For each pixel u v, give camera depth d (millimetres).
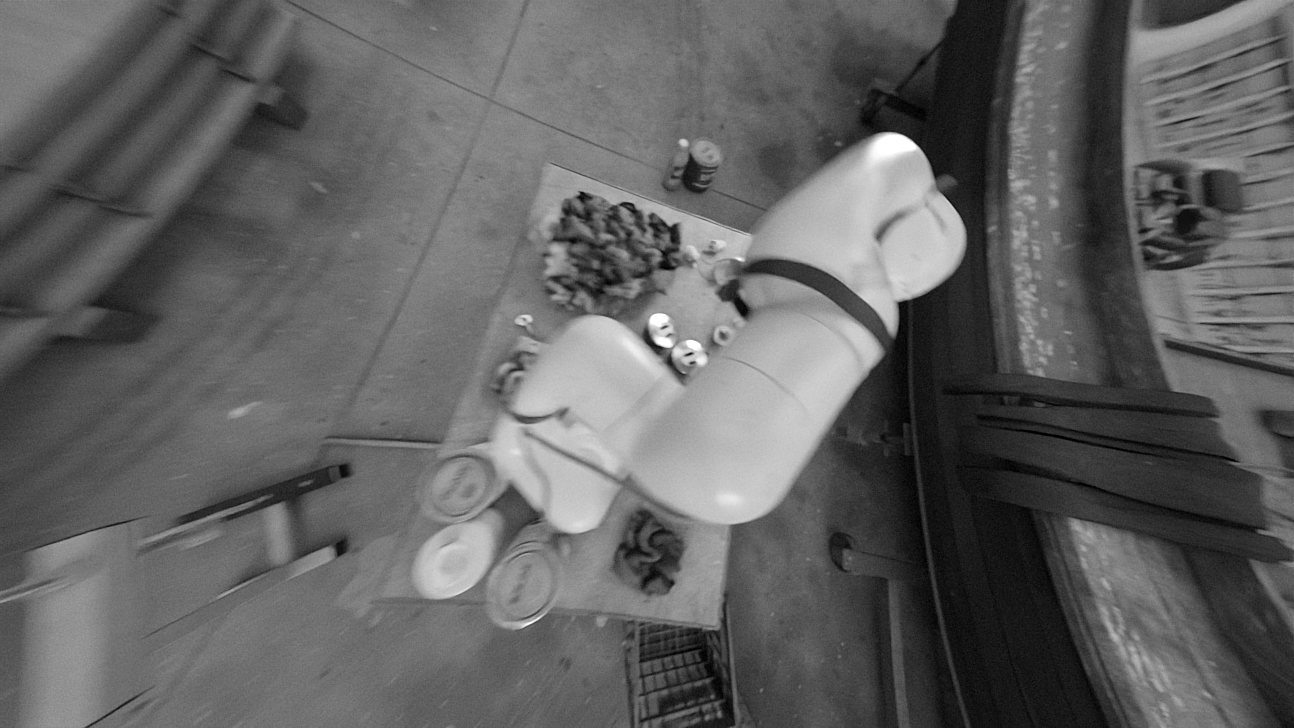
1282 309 1616
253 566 1050
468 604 537
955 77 1231
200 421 1089
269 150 1289
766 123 1959
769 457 134
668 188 1673
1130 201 818
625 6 1865
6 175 926
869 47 2311
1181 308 1659
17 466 1017
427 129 1447
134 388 1079
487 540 489
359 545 1103
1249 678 627
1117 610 625
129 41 1014
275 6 1289
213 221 1205
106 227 1053
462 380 1269
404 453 1178
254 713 1003
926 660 1495
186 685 992
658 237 719
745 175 1840
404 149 1405
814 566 1460
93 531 761
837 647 1412
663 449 152
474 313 1332
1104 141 897
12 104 918
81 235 1040
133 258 1144
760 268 172
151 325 1111
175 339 1118
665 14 1927
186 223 1189
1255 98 1818
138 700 977
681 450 141
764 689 1309
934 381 959
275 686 1017
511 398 274
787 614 1388
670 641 1250
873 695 1409
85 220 1026
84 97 988
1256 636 621
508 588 451
